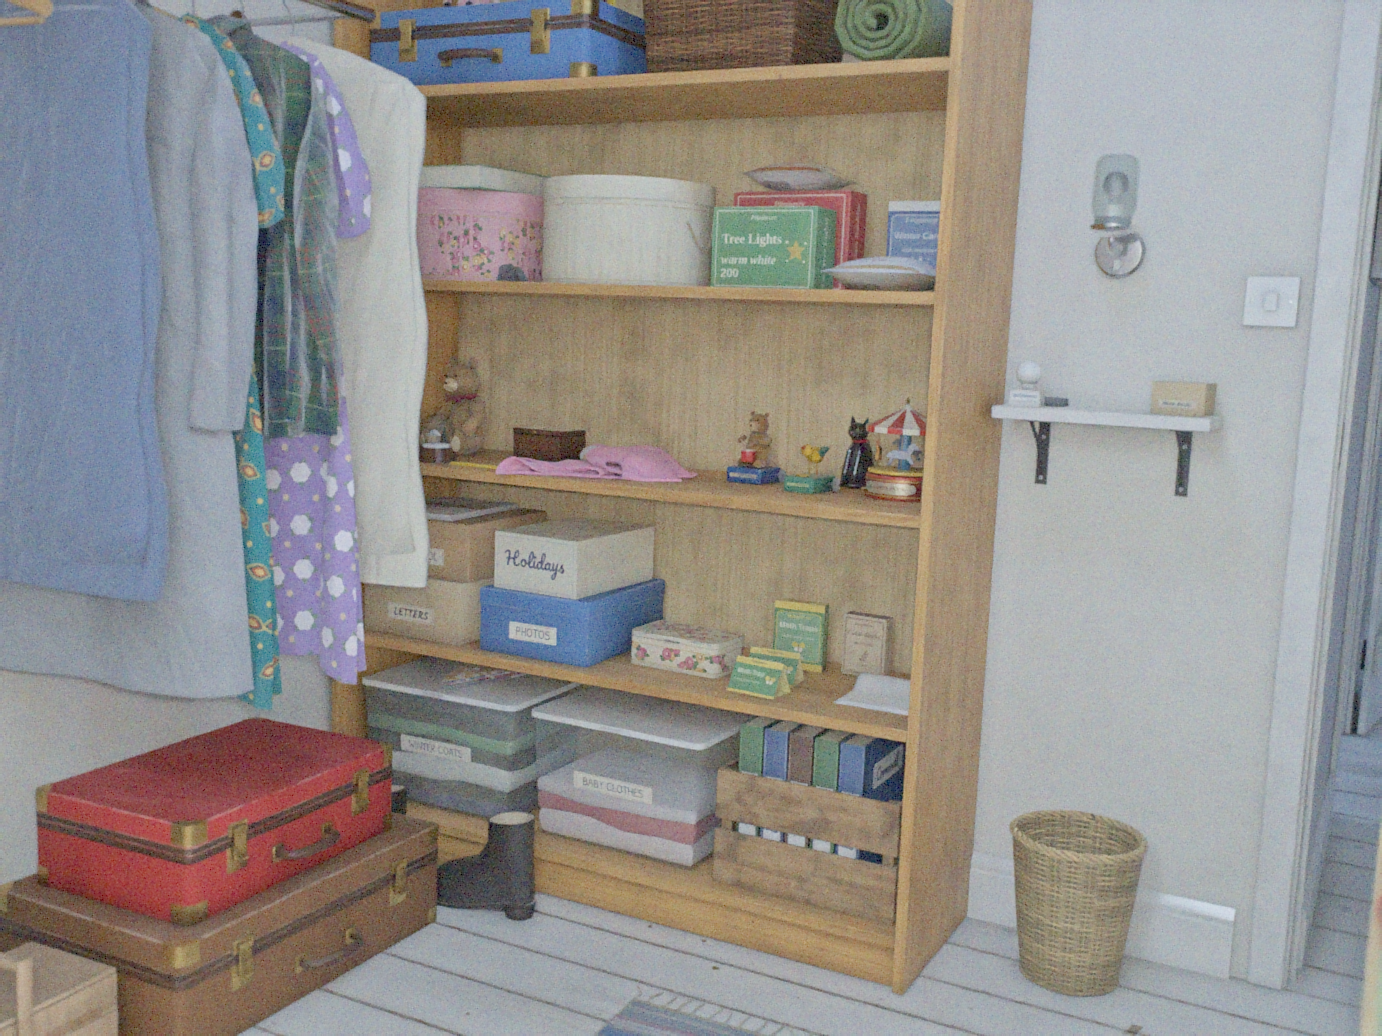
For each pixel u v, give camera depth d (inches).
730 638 105.89
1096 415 94.33
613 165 116.42
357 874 94.95
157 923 84.63
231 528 76.85
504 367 123.65
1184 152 95.97
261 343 85.00
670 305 115.24
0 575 76.06
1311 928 109.01
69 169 70.04
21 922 87.96
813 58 98.21
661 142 114.11
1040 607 103.79
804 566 111.93
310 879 91.90
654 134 114.34
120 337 69.86
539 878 109.24
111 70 68.38
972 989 96.44
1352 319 92.18
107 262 69.56
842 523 110.01
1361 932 108.73
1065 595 102.83
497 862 103.72
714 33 97.44
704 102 103.39
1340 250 91.52
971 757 104.86
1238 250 94.99
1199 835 100.10
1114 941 95.36
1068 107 99.26
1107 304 99.35
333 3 93.04
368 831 98.97
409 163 87.09
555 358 121.04
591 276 102.08
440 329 123.28
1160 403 94.12
